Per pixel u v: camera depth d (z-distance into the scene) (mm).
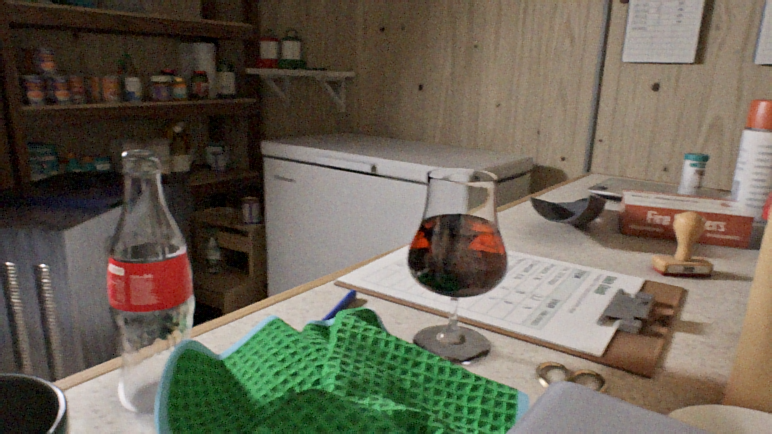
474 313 526
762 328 350
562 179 2099
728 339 499
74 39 2597
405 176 1767
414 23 2359
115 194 1628
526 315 525
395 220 1832
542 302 556
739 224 759
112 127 2815
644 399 403
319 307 541
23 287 1403
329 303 551
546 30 2024
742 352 359
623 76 1895
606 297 573
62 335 1433
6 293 1408
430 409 365
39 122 2138
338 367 364
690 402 401
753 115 884
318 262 2105
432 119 2400
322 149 1984
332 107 2742
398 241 1842
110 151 2747
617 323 514
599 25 1910
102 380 407
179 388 363
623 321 502
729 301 585
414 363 389
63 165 2547
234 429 352
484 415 364
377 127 2594
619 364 445
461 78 2275
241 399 379
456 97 2306
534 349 471
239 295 2379
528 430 235
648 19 1780
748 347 356
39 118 2135
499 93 2186
